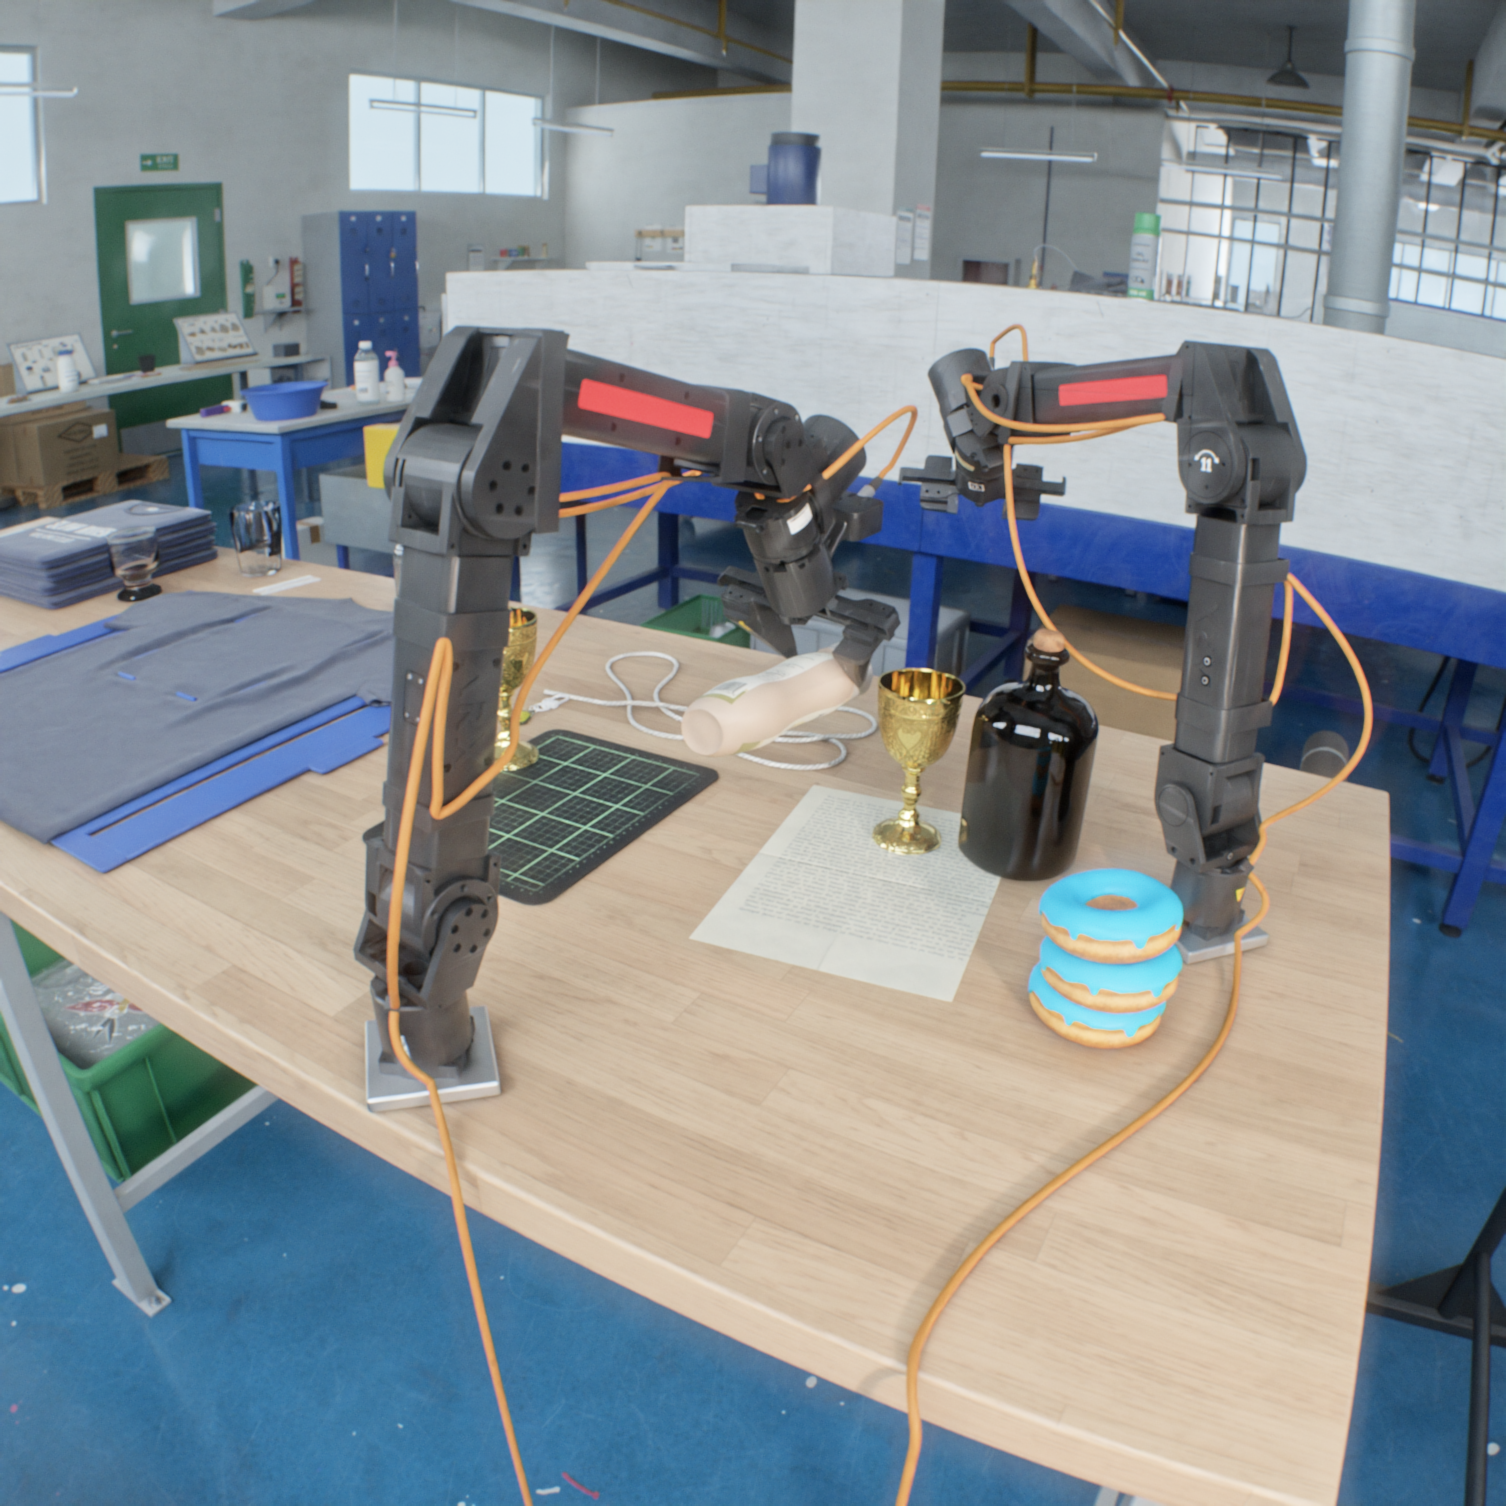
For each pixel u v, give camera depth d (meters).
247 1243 1.485
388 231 8.645
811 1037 0.757
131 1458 1.126
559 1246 0.615
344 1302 1.412
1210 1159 0.651
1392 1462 1.185
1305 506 2.152
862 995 0.803
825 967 0.833
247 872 0.915
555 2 7.902
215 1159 1.632
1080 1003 0.725
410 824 0.551
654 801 1.063
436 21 8.846
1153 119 10.909
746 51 10.475
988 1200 0.622
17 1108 1.667
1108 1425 0.481
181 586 1.707
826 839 1.013
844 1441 1.269
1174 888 0.873
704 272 2.584
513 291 2.855
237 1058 0.730
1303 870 0.986
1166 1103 0.692
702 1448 1.253
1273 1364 0.508
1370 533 2.106
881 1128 0.677
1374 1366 1.332
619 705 1.285
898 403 2.490
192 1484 1.112
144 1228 1.479
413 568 0.603
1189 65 10.550
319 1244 1.503
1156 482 2.285
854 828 1.034
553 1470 1.208
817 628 3.358
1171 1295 0.555
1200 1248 0.585
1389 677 4.013
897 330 2.423
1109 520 2.365
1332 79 9.898
